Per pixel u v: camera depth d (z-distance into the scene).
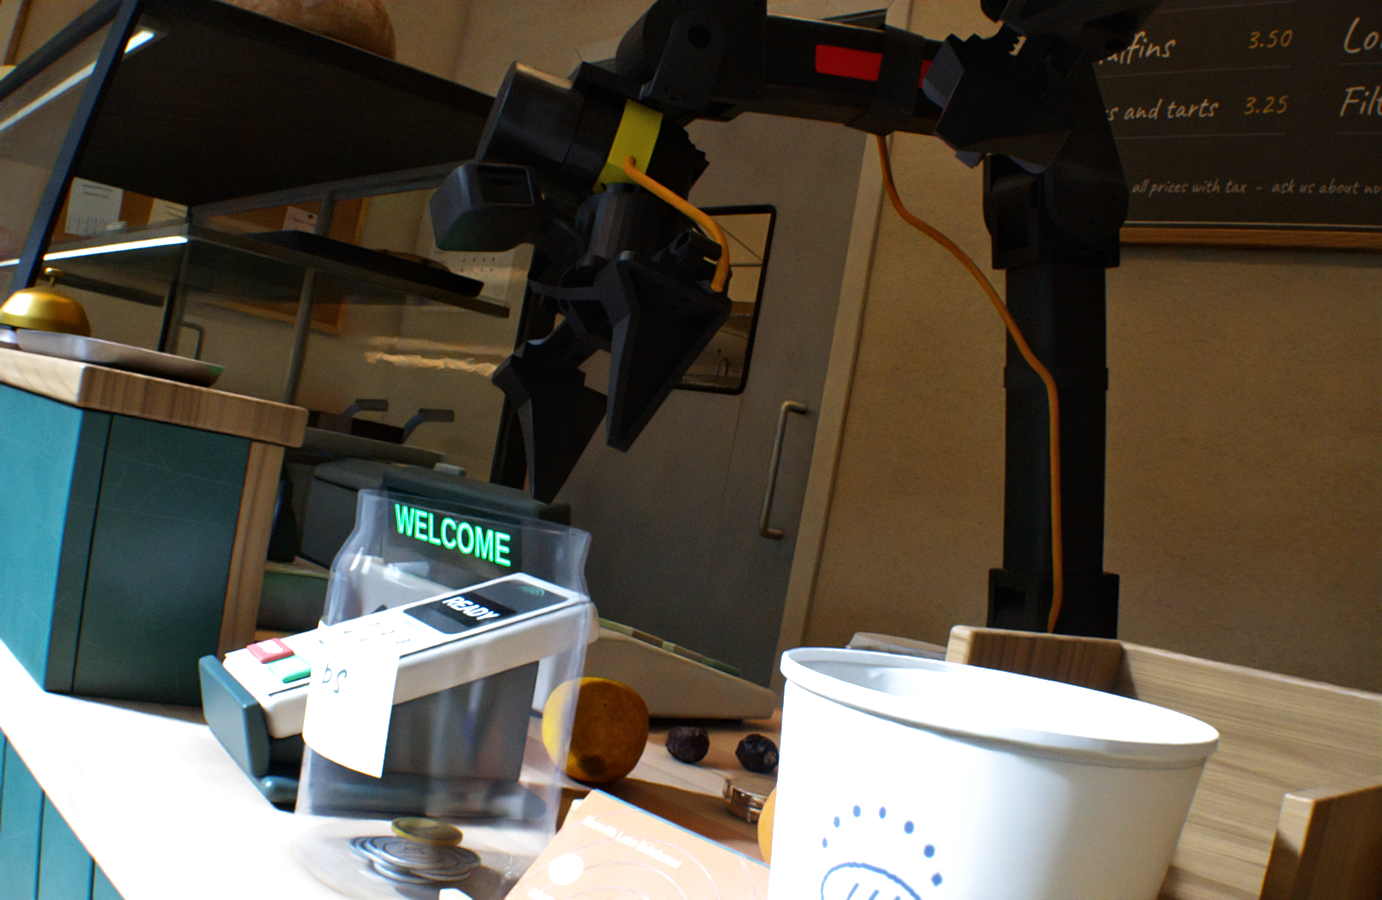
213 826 0.444
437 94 1.179
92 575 0.578
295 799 0.488
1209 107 1.886
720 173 2.831
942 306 2.246
